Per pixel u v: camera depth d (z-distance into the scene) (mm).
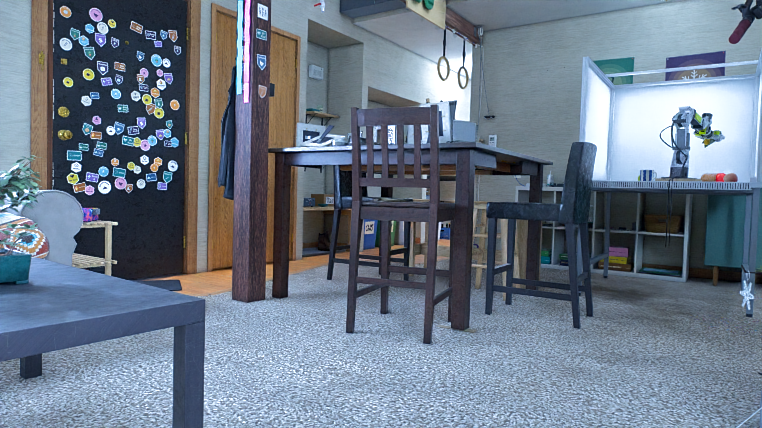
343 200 3813
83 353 2027
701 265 4548
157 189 3718
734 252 4037
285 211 3148
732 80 3909
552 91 5239
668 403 1697
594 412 1608
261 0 2998
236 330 2422
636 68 4810
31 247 2000
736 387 1864
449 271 2696
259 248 3073
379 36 5914
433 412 1573
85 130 3287
